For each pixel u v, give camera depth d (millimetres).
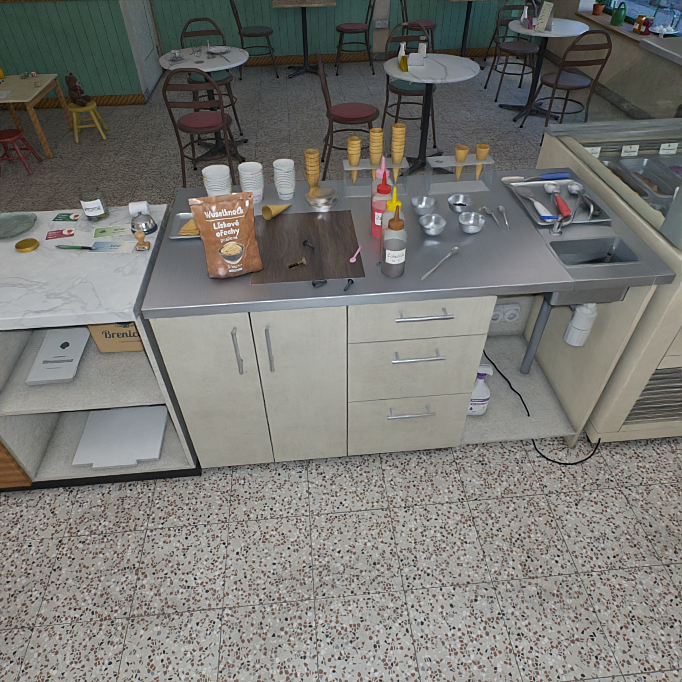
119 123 4905
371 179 1899
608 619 1600
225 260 1393
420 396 1742
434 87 4111
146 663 1530
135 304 1374
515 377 2234
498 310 2272
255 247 1412
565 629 1581
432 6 6049
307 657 1535
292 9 5945
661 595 1650
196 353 1507
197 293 1396
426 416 1745
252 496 1936
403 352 1582
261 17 5972
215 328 1448
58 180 3996
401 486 1958
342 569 1728
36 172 4112
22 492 1964
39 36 4822
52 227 1674
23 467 1820
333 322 1472
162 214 1727
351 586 1686
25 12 4686
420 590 1673
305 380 1630
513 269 1457
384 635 1576
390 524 1845
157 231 1645
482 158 1755
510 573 1709
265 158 4246
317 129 4710
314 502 1914
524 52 4902
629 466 2008
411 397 1739
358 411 1762
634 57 4747
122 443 1965
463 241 1571
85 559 1767
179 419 1738
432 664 1517
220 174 1758
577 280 1414
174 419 1712
